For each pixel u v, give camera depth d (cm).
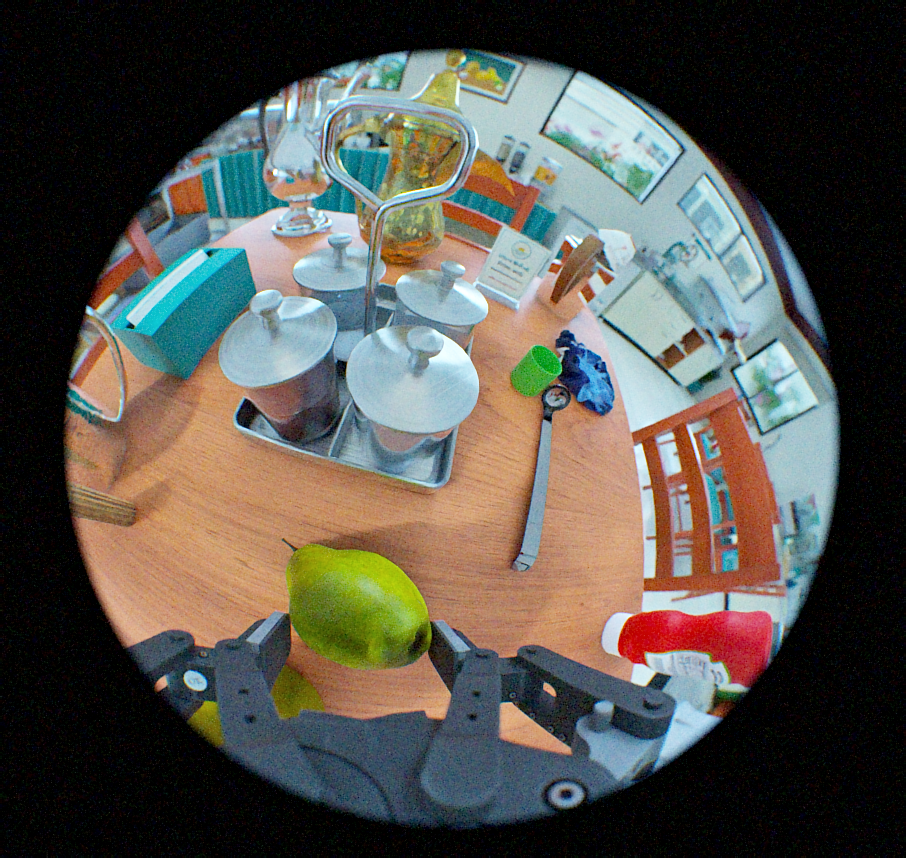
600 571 18.6
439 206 21.3
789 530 91.3
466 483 18.0
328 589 7.1
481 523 17.1
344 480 15.2
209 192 86.9
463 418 10.6
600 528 20.6
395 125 10.6
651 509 136.1
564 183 140.0
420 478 16.7
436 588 14.3
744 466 25.5
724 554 86.8
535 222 142.3
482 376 22.9
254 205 119.9
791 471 115.0
